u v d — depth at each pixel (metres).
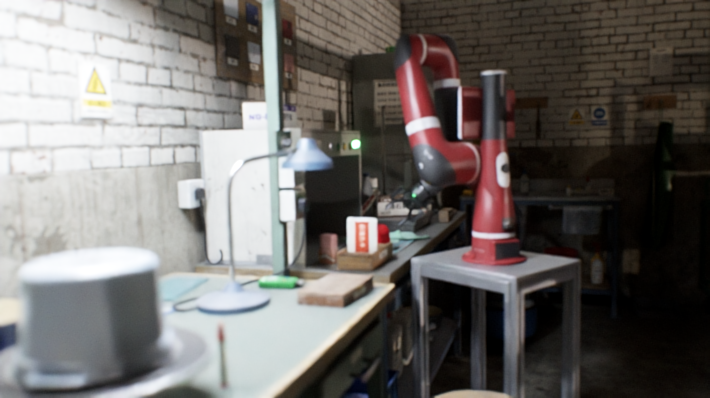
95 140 1.606
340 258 1.884
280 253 1.780
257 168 1.954
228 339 1.230
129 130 1.735
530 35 4.531
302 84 2.928
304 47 2.948
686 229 4.316
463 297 4.395
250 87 2.426
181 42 1.974
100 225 1.623
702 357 3.318
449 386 3.010
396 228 2.631
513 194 4.567
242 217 1.991
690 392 2.868
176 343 0.940
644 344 3.551
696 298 4.341
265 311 1.433
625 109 4.369
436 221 2.998
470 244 4.783
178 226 1.961
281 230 1.771
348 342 1.387
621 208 4.444
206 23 2.115
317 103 3.117
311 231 2.578
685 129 4.255
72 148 1.530
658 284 4.415
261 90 2.517
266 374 1.035
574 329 1.879
